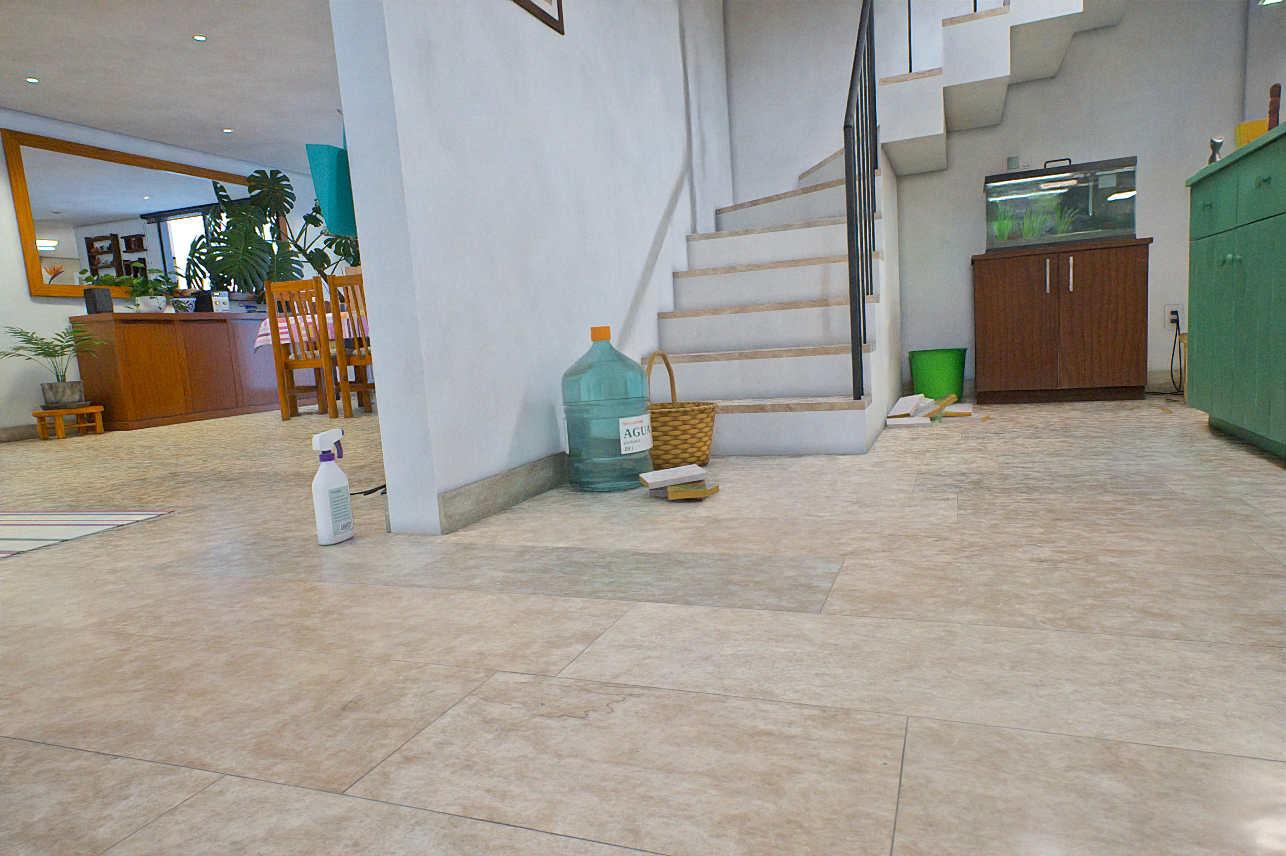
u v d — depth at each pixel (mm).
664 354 2697
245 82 5425
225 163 7339
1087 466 2217
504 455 2206
